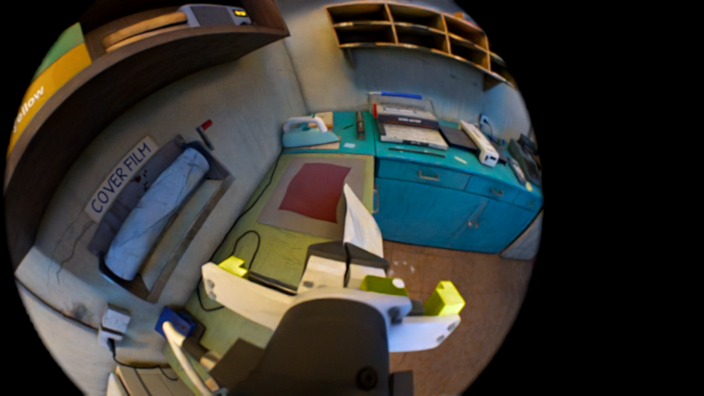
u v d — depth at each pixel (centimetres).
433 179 40.8
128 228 23.4
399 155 47.4
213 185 47.0
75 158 11.6
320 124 61.1
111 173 20.6
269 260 41.5
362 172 48.5
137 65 8.9
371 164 50.3
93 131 12.6
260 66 53.9
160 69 15.0
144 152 26.8
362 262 7.7
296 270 36.9
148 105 24.6
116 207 22.4
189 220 41.0
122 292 22.1
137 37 7.2
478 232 35.6
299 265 37.6
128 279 18.2
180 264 38.7
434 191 46.5
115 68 5.9
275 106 68.8
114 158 20.9
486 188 22.2
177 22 10.4
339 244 11.6
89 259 15.7
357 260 7.9
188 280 41.1
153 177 29.9
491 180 18.2
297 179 58.0
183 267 39.6
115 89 9.4
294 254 40.1
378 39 38.5
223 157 48.7
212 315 34.6
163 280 22.6
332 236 38.6
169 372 22.2
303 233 43.4
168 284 34.8
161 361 25.5
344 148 62.0
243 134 54.6
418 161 42.8
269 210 53.0
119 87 9.9
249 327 30.1
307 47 62.8
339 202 44.6
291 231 45.3
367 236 29.3
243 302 7.3
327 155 62.8
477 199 29.0
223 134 46.9
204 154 33.0
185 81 30.5
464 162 29.3
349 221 16.7
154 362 22.9
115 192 22.0
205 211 30.7
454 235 51.7
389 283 5.3
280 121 74.5
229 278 7.4
